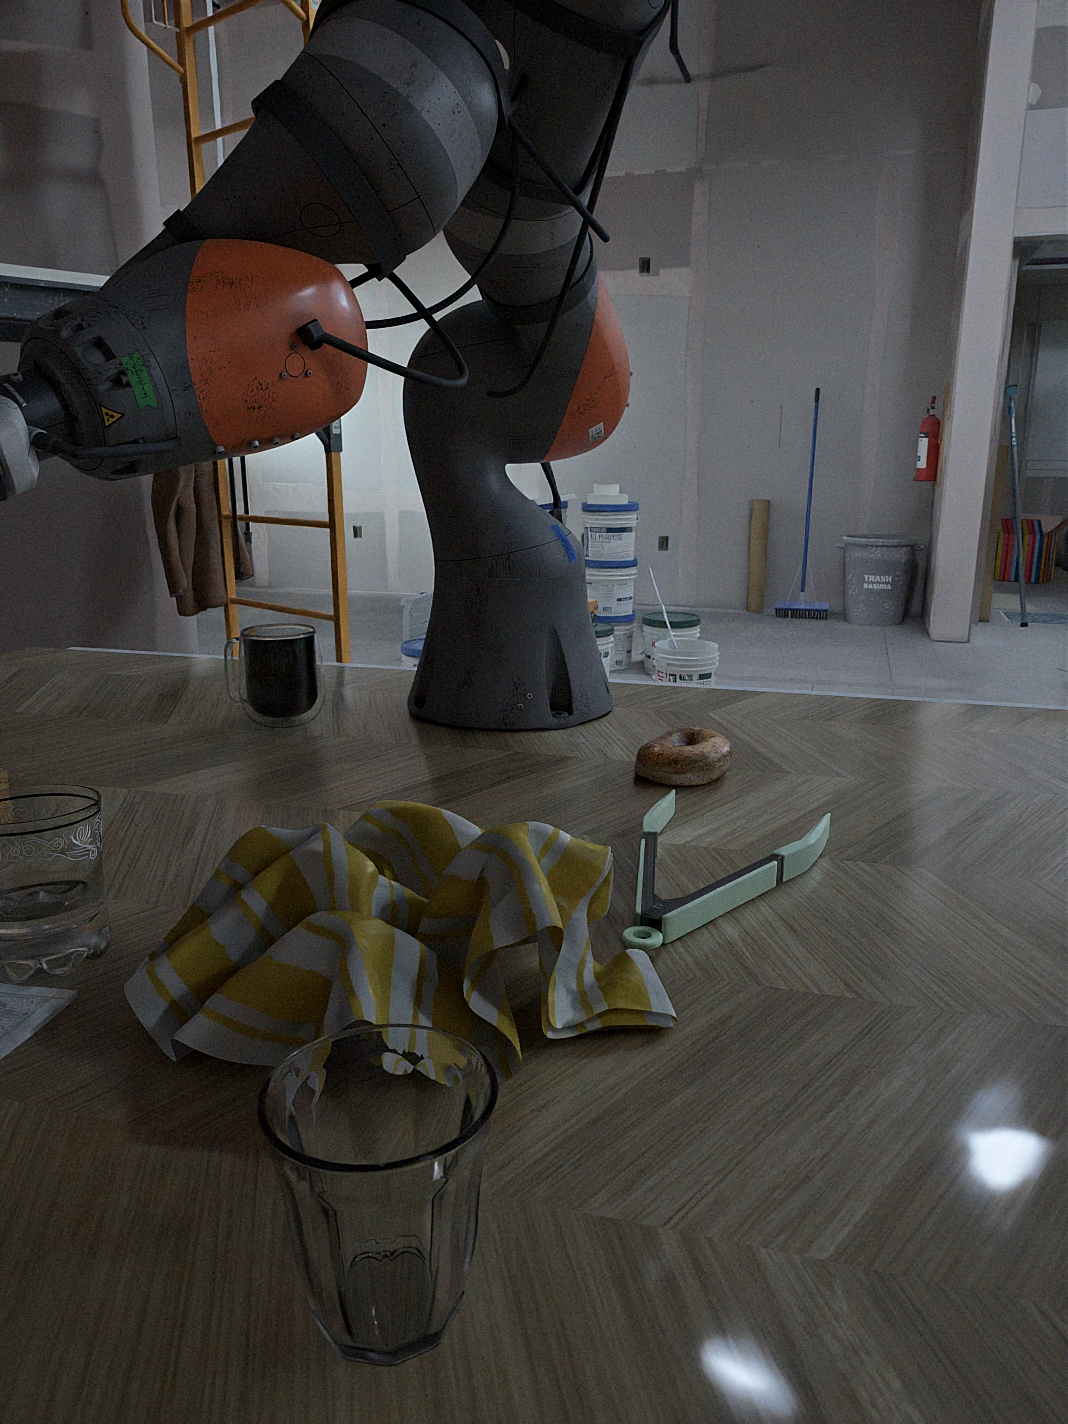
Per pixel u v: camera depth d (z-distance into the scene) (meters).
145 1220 0.408
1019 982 0.586
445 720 1.111
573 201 0.759
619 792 0.904
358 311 0.666
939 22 6.352
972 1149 0.448
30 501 3.886
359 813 0.854
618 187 7.117
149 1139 0.455
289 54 7.535
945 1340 0.353
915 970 0.600
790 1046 0.525
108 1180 0.430
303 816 0.847
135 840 0.796
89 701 1.222
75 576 4.022
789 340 7.046
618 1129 0.461
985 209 5.717
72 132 3.690
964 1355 0.347
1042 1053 0.518
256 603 3.892
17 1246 0.394
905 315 6.806
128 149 3.787
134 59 3.733
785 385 7.125
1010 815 0.848
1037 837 0.801
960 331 5.972
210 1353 0.348
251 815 0.849
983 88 5.726
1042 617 7.210
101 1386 0.336
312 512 8.396
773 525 7.380
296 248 0.714
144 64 3.752
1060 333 9.686
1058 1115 0.471
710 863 0.752
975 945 0.630
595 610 5.163
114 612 4.123
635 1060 0.513
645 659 5.516
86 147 3.721
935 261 6.679
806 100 6.662
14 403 0.534
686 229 7.059
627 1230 0.402
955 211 6.577
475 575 1.092
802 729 1.102
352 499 8.265
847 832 0.811
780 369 7.109
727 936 0.641
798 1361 0.345
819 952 0.621
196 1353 0.348
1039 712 1.170
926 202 6.611
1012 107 5.565
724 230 6.992
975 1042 0.528
